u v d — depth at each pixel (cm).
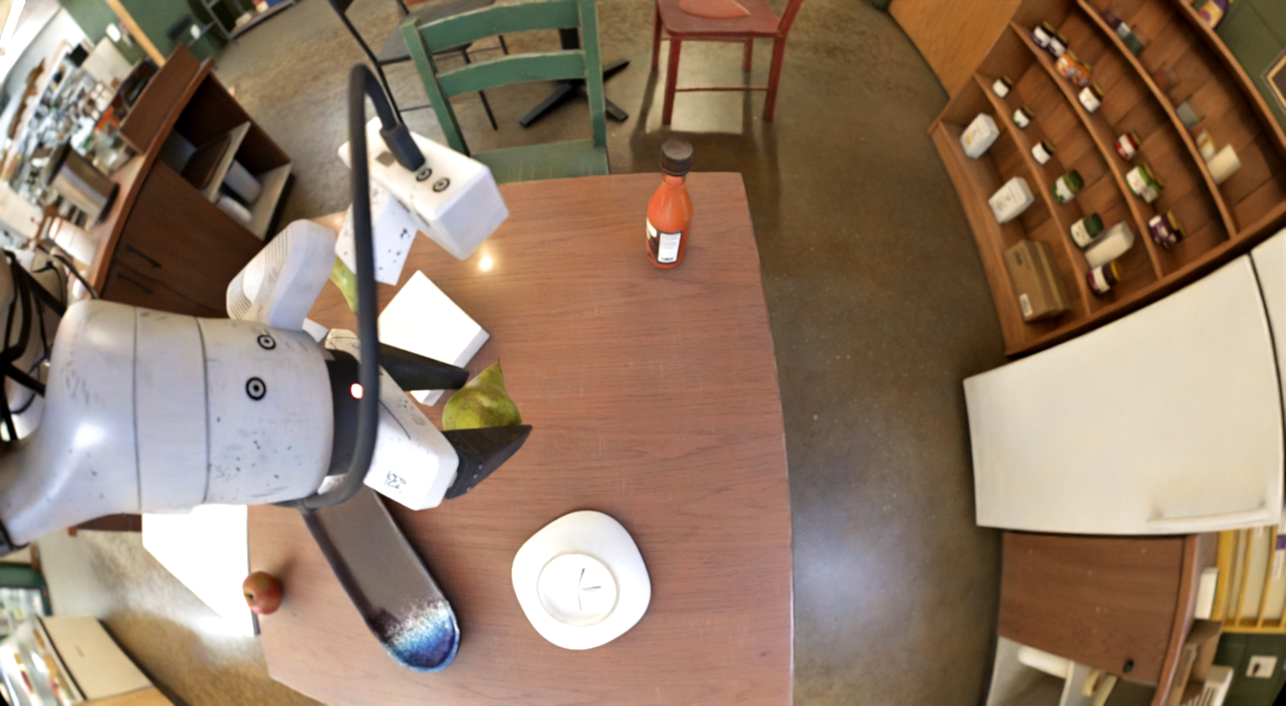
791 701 32.8
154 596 77.4
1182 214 45.6
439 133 151.8
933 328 126.0
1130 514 41.4
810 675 91.2
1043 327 113.9
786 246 134.6
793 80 163.3
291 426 10.6
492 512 40.0
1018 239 126.2
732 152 147.2
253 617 34.9
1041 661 63.5
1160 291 53.0
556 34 173.4
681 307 47.3
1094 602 47.4
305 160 151.8
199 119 91.9
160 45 139.7
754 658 34.9
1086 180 87.6
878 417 116.7
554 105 151.7
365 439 8.8
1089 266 85.1
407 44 58.6
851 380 120.4
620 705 33.1
